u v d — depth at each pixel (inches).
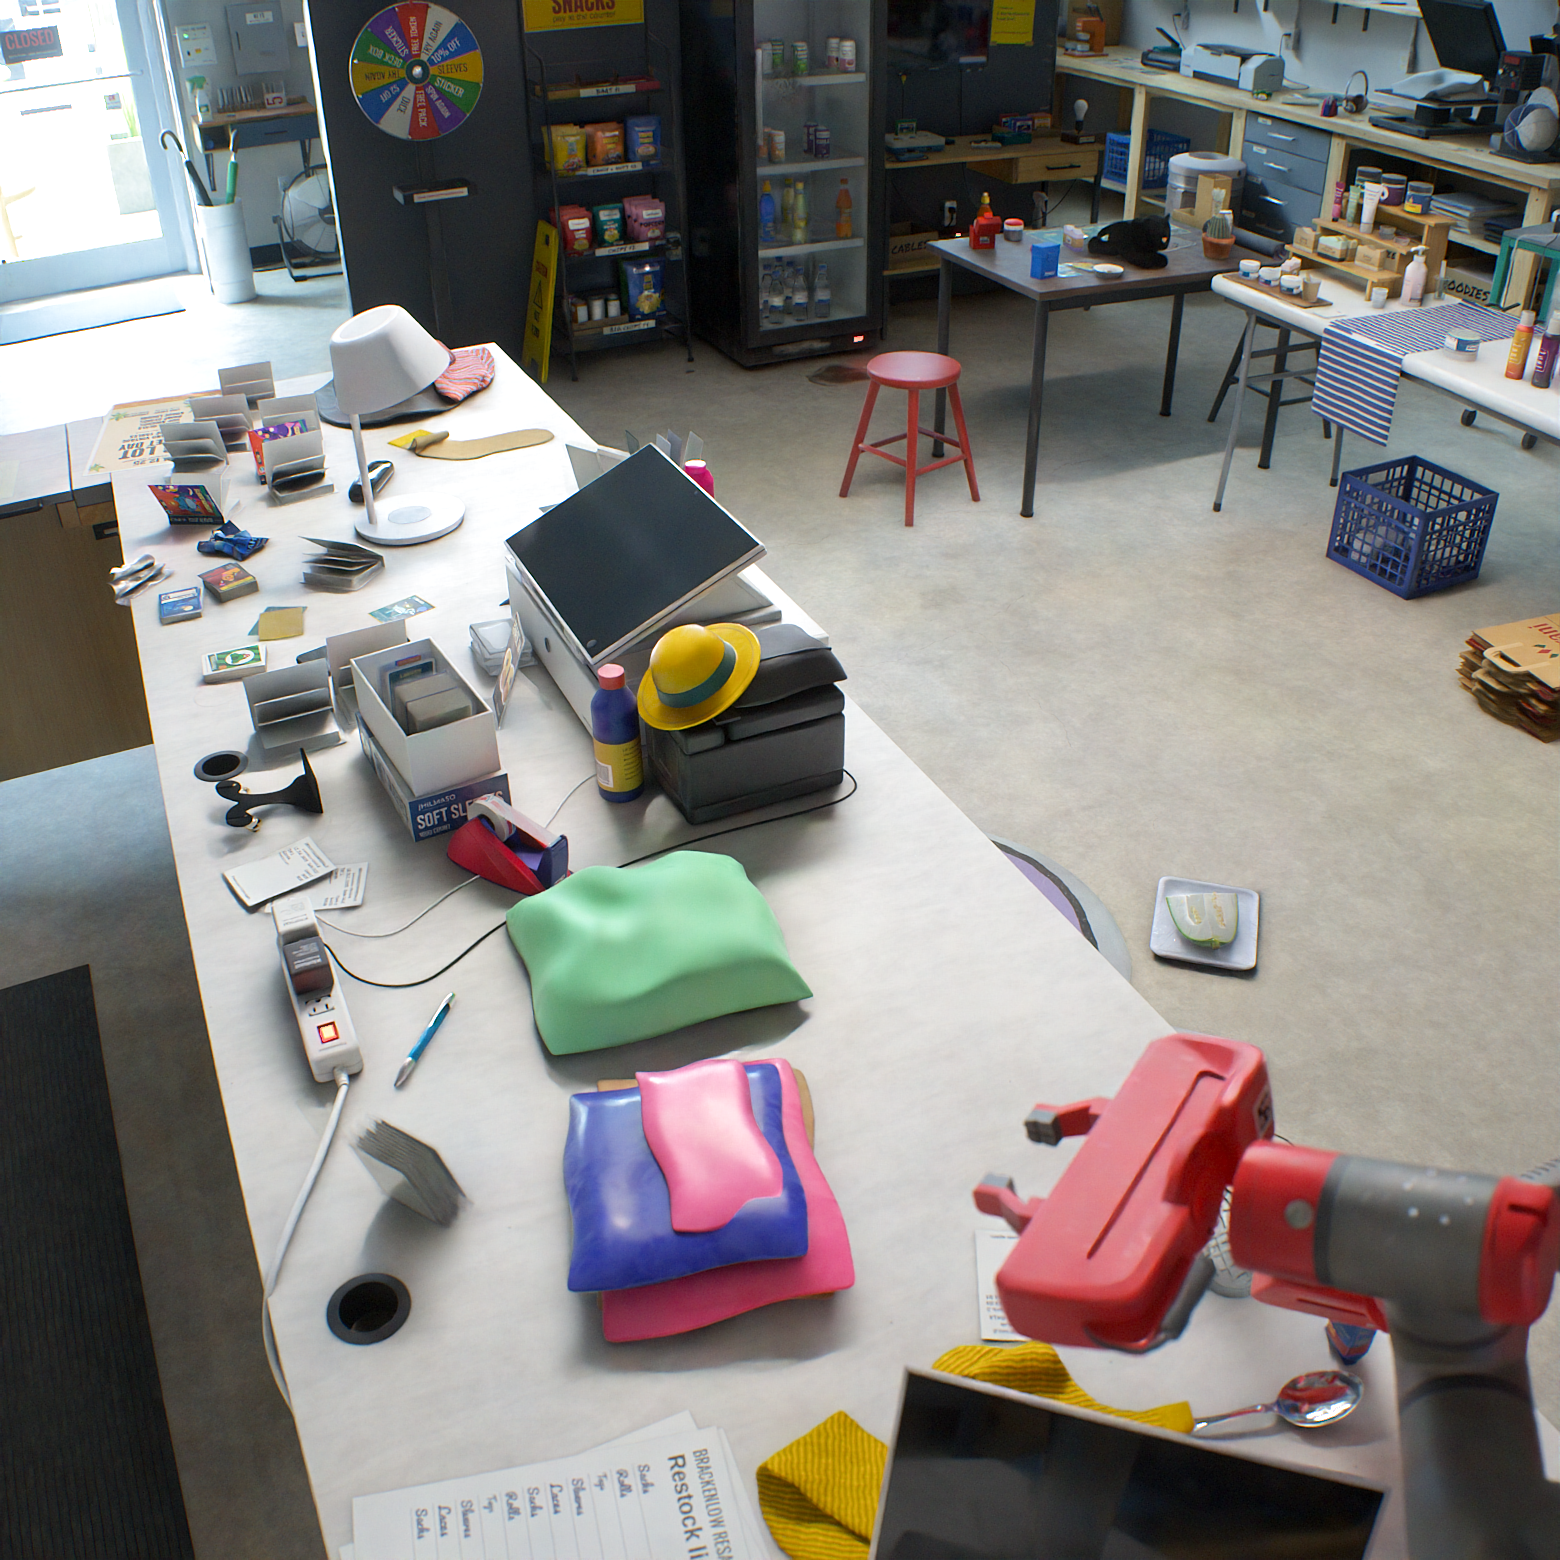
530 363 230.20
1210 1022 105.86
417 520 94.95
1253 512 180.35
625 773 68.12
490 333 228.60
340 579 88.38
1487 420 208.74
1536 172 207.66
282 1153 51.42
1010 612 158.70
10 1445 78.04
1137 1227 26.16
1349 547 165.90
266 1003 57.99
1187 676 146.97
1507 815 126.20
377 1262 47.47
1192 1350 44.02
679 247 232.15
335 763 72.43
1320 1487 32.05
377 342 86.14
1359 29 259.96
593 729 67.41
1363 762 133.60
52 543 118.74
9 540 116.98
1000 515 179.79
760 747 66.35
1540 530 176.35
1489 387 135.74
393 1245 48.06
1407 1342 24.66
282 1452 78.42
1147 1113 28.77
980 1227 48.35
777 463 194.61
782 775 67.79
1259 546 172.14
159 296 276.50
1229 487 186.91
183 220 284.69
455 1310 45.90
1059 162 233.99
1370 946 112.23
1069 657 150.43
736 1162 47.86
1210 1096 28.77
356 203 208.92
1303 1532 32.41
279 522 97.11
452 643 82.35
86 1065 103.58
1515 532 175.79
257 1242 48.11
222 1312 86.23
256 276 286.55
